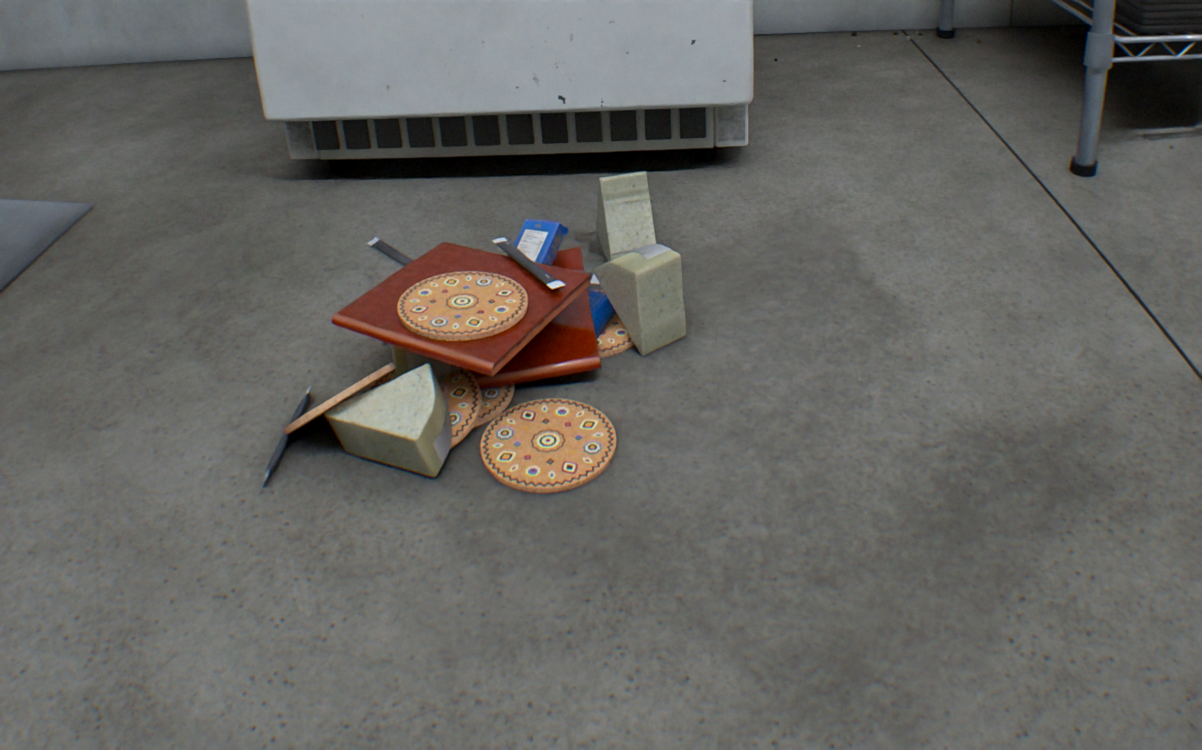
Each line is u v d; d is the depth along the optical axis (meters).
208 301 0.817
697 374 0.706
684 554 0.526
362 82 0.970
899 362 0.700
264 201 1.026
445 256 0.753
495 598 0.494
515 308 0.659
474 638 0.463
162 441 0.619
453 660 0.447
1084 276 0.790
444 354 0.611
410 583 0.503
